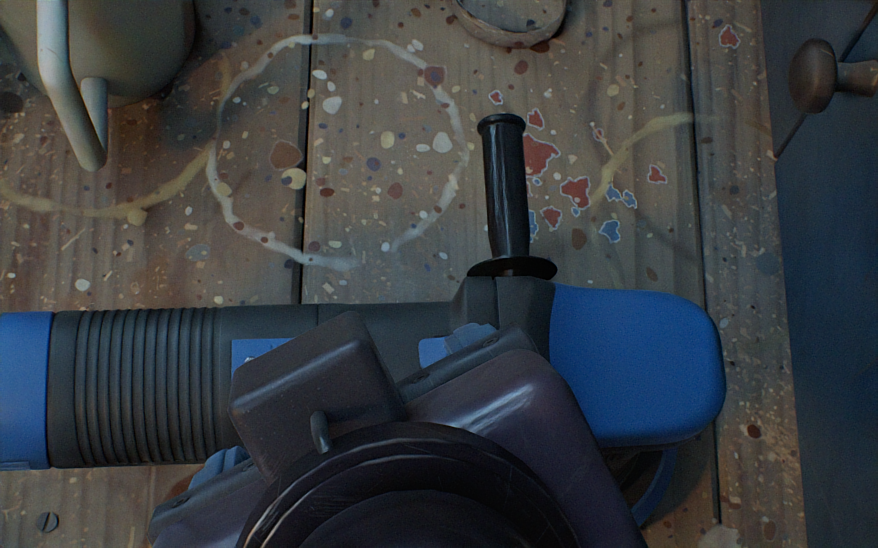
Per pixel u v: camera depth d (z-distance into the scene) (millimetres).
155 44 539
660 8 603
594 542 266
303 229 575
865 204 468
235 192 560
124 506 514
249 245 552
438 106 579
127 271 545
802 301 534
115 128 566
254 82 578
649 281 558
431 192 566
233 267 549
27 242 547
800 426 532
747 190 575
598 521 266
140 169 561
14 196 553
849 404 479
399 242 557
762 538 525
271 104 575
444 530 218
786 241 556
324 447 250
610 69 591
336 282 549
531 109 582
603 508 266
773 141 577
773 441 538
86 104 534
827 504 499
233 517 268
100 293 542
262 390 265
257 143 568
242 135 568
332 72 581
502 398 262
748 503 529
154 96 572
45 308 538
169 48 552
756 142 583
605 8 601
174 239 551
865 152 469
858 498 468
